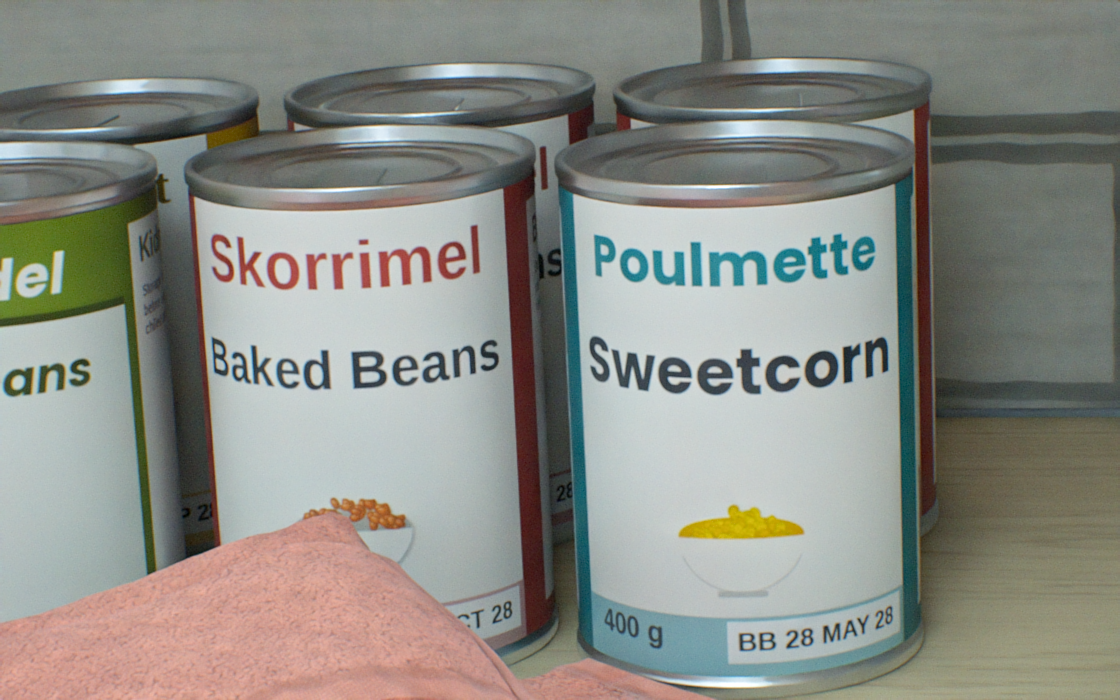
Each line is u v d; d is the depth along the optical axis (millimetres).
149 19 875
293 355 645
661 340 630
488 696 549
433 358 646
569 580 727
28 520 653
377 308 640
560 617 702
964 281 857
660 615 646
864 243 630
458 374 650
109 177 679
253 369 651
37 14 880
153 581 580
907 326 648
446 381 648
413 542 654
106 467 660
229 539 672
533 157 664
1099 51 836
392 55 867
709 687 645
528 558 673
